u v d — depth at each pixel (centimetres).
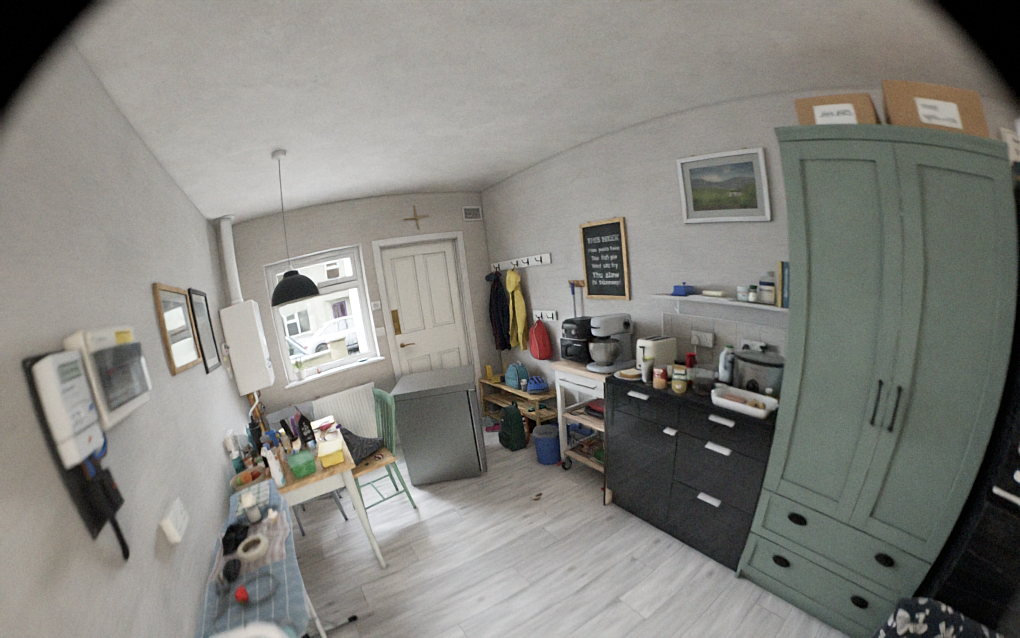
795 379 110.9
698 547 186.0
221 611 69.3
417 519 250.0
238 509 112.9
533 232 290.6
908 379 70.3
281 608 73.4
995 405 41.0
